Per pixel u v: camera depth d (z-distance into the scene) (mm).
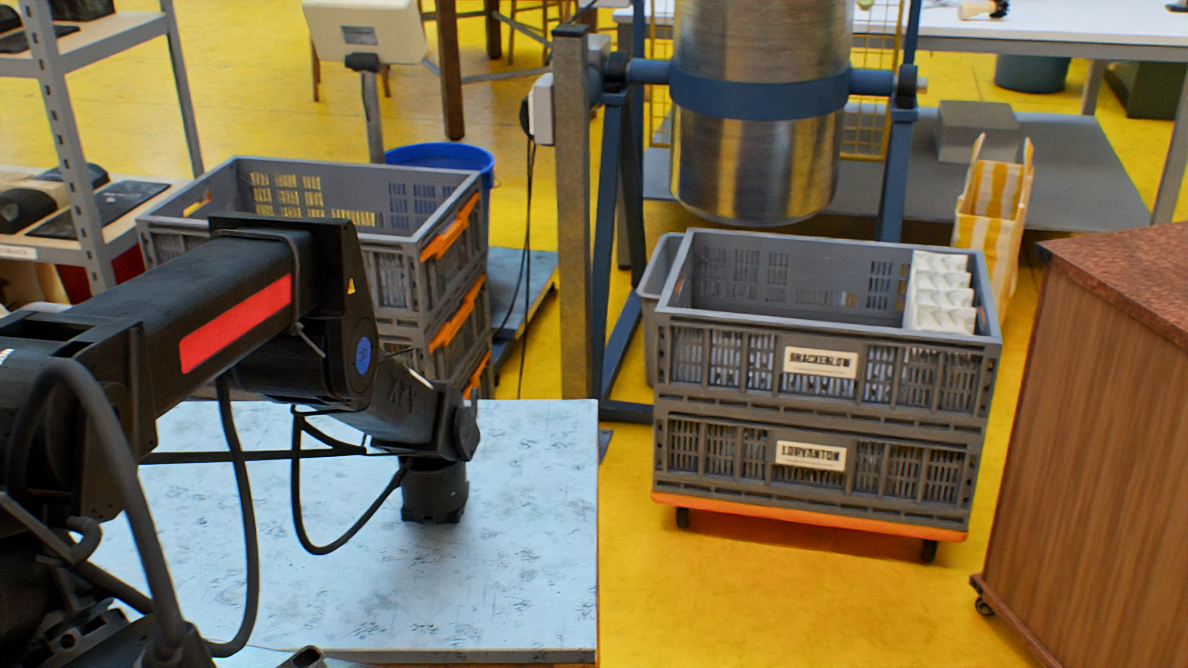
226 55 5864
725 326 1959
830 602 2068
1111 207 3185
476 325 2494
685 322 1974
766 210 2456
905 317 2238
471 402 1154
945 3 3034
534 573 924
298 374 662
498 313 2902
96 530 421
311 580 919
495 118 4807
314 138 4587
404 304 2156
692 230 2299
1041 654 1843
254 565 599
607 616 2041
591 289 2376
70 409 421
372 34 2419
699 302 2370
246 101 5085
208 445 1100
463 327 2429
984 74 5355
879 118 3970
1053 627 1816
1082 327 1641
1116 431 1604
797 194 2453
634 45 2863
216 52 5925
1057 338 1699
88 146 4527
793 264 2279
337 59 2496
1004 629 2000
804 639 1983
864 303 2284
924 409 1951
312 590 908
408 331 2165
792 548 2208
